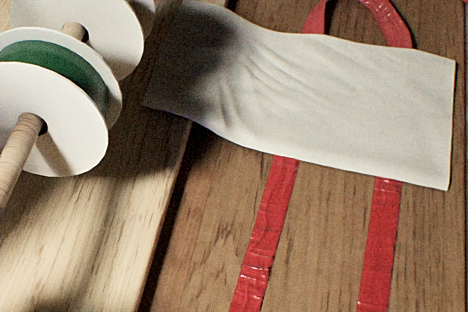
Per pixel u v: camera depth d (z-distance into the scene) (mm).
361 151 442
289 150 443
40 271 384
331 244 407
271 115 463
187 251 406
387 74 478
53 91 333
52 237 397
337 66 486
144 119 448
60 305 372
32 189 417
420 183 428
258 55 494
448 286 389
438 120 456
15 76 333
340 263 399
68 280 381
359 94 472
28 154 340
